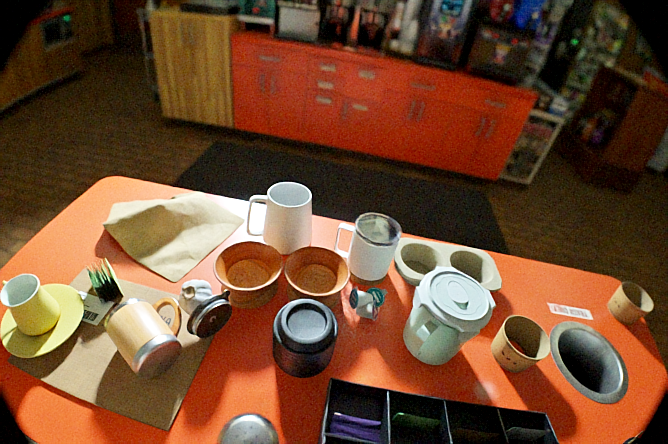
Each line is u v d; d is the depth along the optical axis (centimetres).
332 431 40.8
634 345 60.0
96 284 49.8
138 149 253.7
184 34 234.2
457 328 43.5
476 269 69.0
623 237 256.9
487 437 41.0
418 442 42.6
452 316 44.0
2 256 153.6
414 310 51.0
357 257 60.1
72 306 48.3
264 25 275.0
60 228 63.4
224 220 71.0
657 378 53.6
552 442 41.0
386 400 44.1
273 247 59.3
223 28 228.4
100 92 338.5
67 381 41.0
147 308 45.6
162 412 40.8
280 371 48.4
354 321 57.1
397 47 234.3
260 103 263.0
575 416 47.5
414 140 263.6
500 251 216.3
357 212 227.5
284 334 44.5
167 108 277.1
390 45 235.4
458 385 50.3
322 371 49.4
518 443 43.5
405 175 278.7
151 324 43.2
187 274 59.8
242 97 261.8
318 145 288.1
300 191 65.7
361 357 52.0
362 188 252.5
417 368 51.8
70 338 45.9
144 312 44.4
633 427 45.6
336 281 59.2
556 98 234.3
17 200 188.6
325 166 270.7
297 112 263.4
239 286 57.4
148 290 55.2
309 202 61.4
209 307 46.5
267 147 283.1
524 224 247.1
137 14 451.1
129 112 305.1
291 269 57.5
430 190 264.4
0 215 175.9
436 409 46.3
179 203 67.9
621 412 48.1
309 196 62.9
